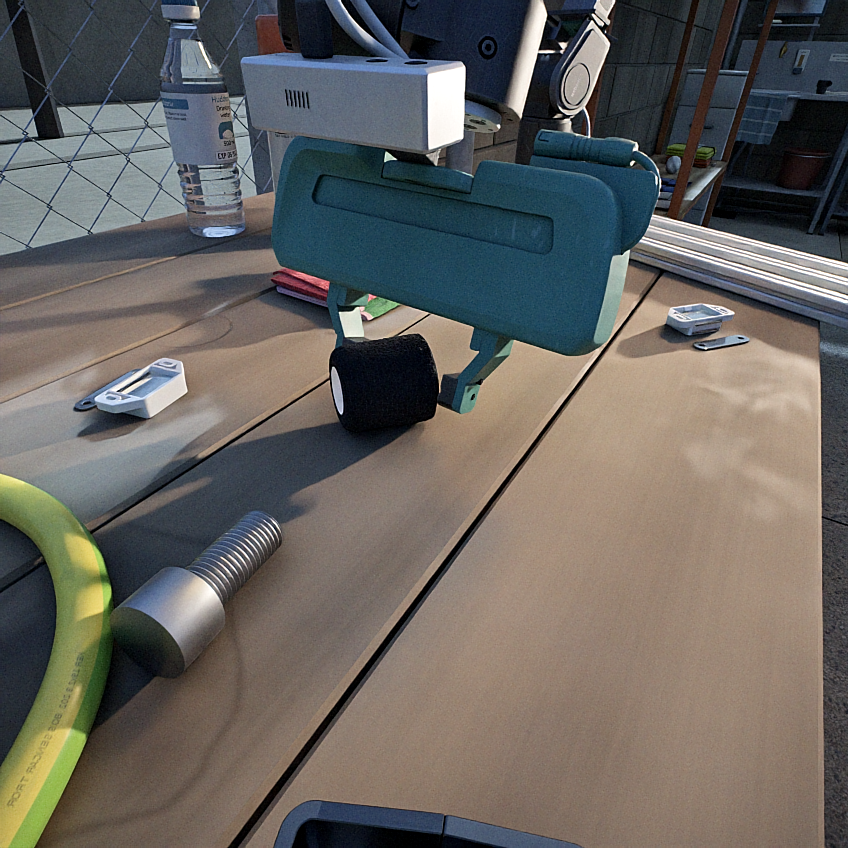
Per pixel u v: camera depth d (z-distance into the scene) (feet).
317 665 0.627
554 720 0.583
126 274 1.657
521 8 0.768
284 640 0.652
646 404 1.120
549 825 0.503
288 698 0.594
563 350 0.795
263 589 0.712
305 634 0.659
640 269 1.834
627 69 8.191
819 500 0.894
